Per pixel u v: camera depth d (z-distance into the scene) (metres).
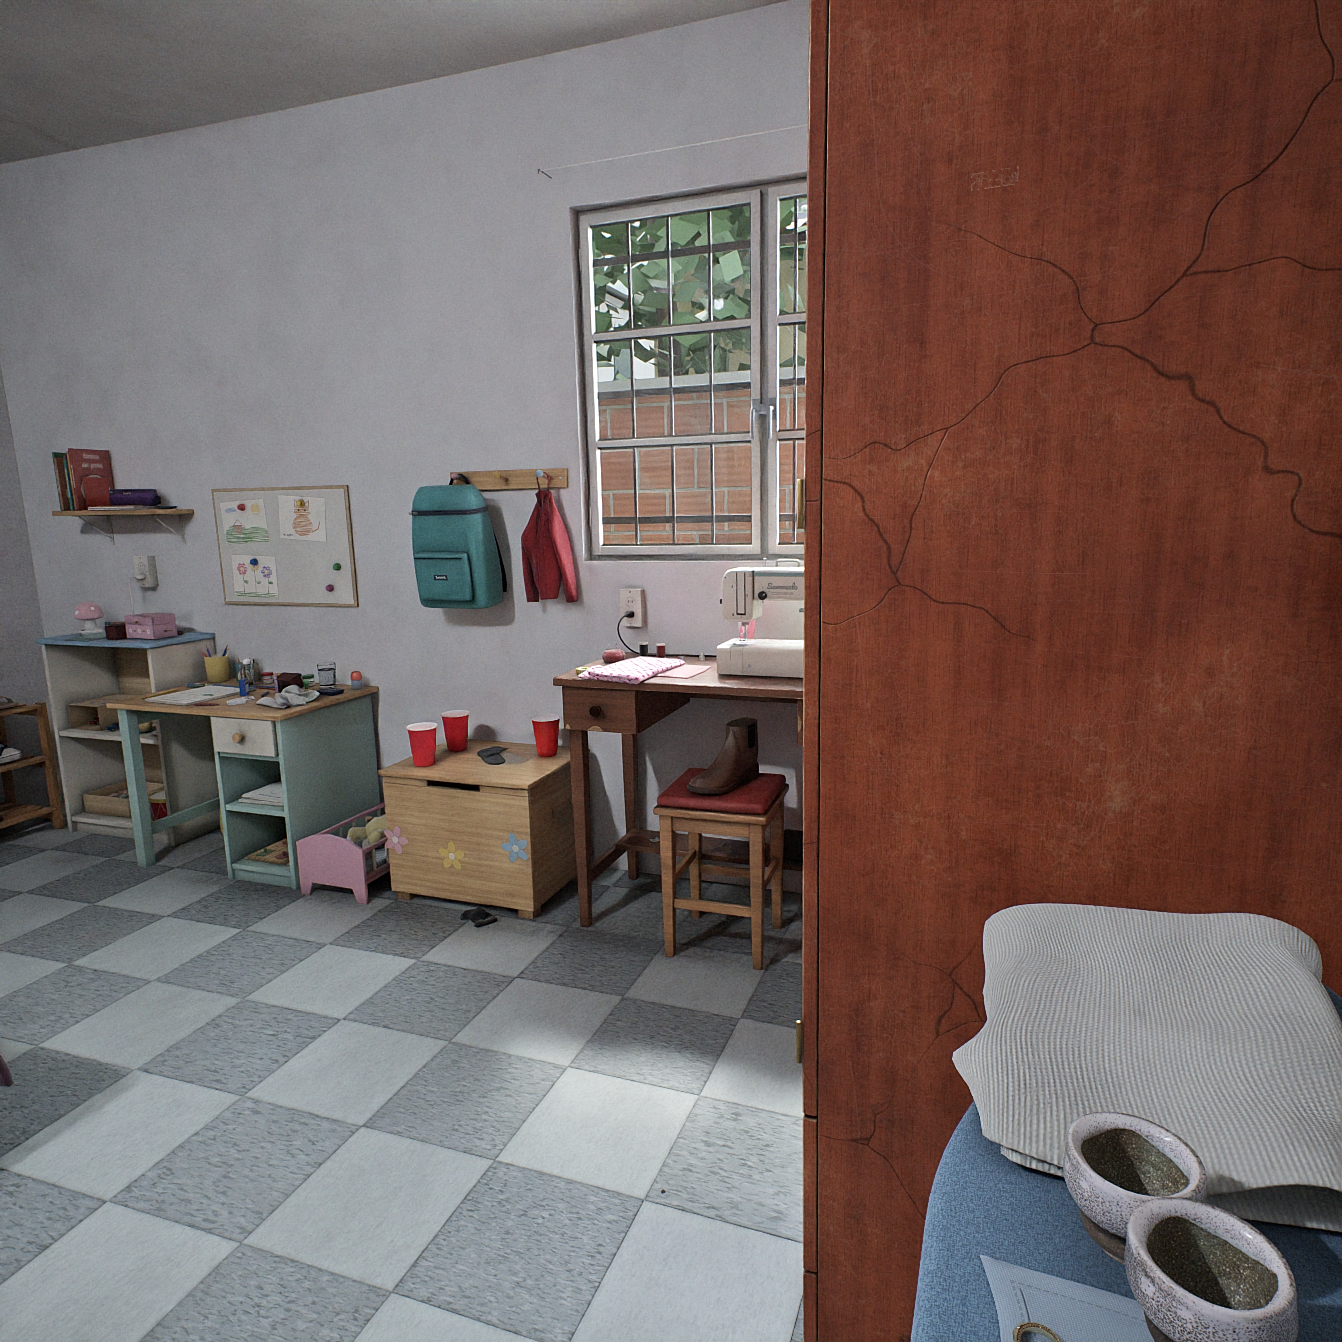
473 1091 1.924
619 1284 1.448
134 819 3.168
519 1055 2.043
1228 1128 0.482
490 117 2.750
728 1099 1.877
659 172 2.602
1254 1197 0.454
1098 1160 0.450
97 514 3.369
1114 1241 0.417
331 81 2.802
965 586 0.890
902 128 0.840
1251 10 0.740
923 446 0.881
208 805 3.434
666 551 2.825
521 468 2.921
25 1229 1.606
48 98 2.914
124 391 3.442
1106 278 0.805
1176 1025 0.570
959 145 0.826
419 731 2.778
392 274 2.960
